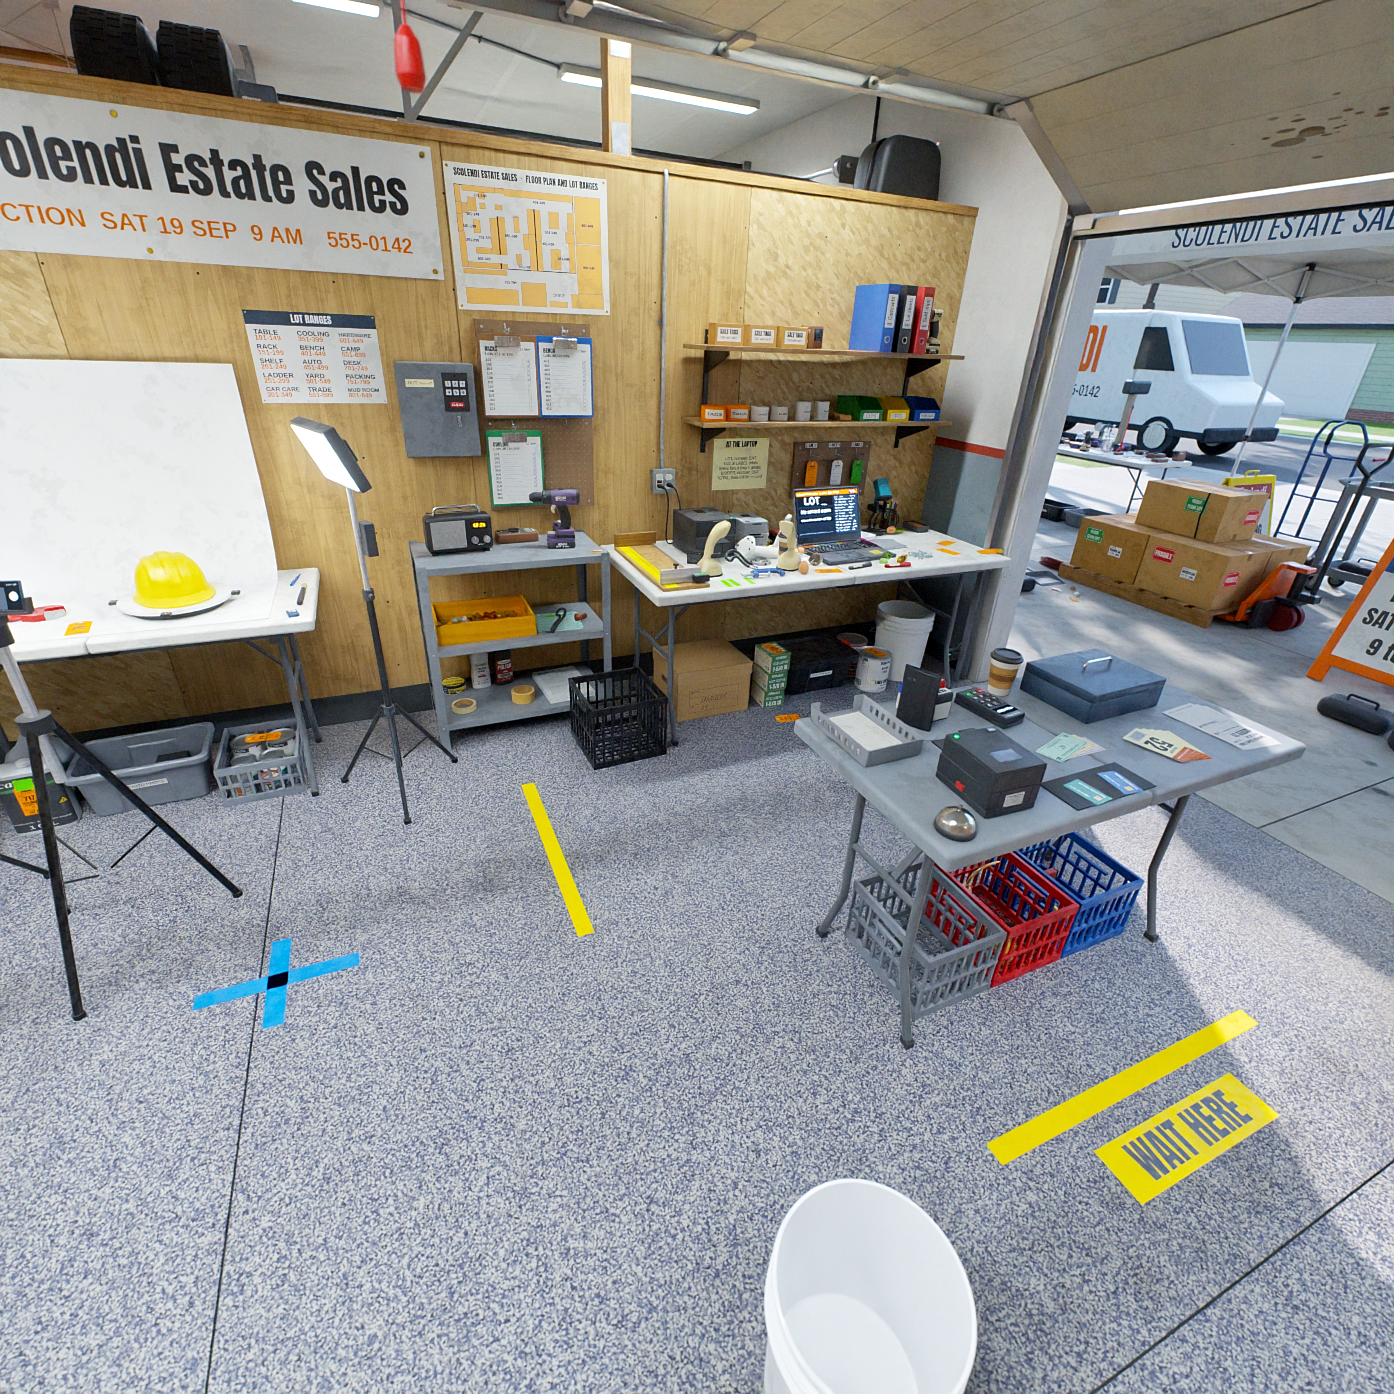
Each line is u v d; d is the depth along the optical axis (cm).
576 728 306.6
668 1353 125.4
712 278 299.6
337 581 290.2
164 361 238.3
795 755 307.6
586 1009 188.2
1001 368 337.5
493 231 260.4
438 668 282.7
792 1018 188.3
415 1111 162.0
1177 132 225.7
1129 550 517.3
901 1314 125.4
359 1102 163.3
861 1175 153.5
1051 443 330.0
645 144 524.8
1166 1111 169.3
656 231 283.0
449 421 273.1
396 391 269.8
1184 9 178.5
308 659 298.7
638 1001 191.1
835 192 304.6
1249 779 305.3
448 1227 141.4
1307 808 287.2
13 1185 145.0
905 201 319.0
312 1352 123.5
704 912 221.6
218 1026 179.2
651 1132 159.9
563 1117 162.1
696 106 432.6
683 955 205.9
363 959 199.9
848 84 231.4
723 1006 190.8
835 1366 124.2
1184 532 502.9
